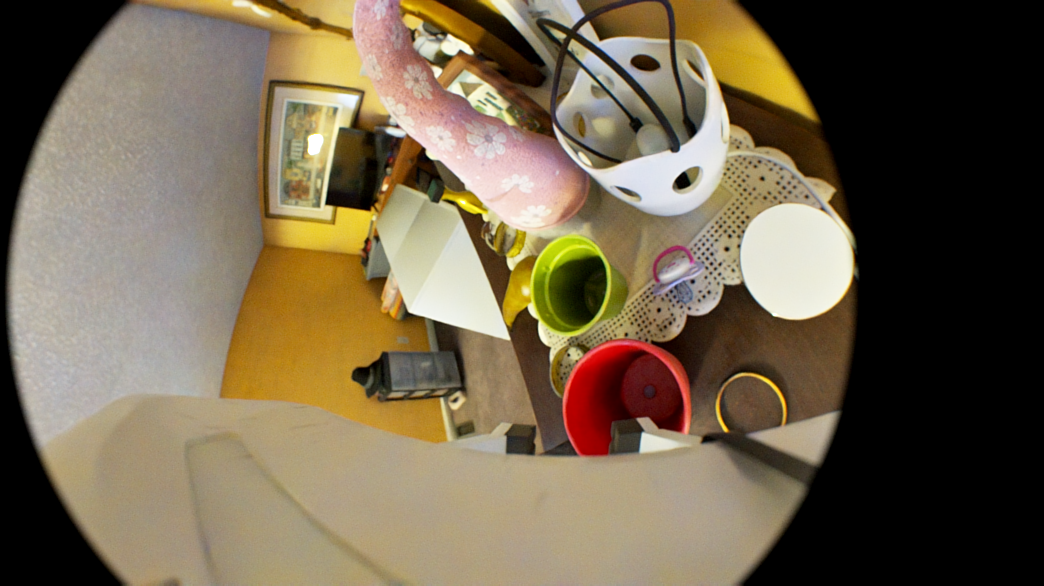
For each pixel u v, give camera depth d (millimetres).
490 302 833
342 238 2583
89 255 255
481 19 275
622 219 206
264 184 1771
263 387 1529
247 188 1562
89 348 257
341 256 2712
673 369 91
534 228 260
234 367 1497
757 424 56
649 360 163
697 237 126
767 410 52
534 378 318
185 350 904
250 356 1622
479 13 250
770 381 55
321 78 1206
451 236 665
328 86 1256
